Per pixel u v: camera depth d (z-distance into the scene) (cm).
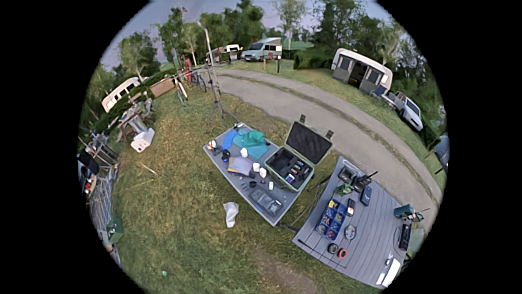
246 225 95.9
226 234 88.3
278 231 91.6
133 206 83.1
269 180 69.5
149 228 71.9
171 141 174.6
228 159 80.0
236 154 83.0
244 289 48.1
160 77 379.8
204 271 56.5
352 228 36.1
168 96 374.0
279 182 68.5
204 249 74.2
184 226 87.1
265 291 47.0
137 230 62.3
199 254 69.3
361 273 16.9
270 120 206.1
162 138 181.2
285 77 426.4
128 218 66.9
